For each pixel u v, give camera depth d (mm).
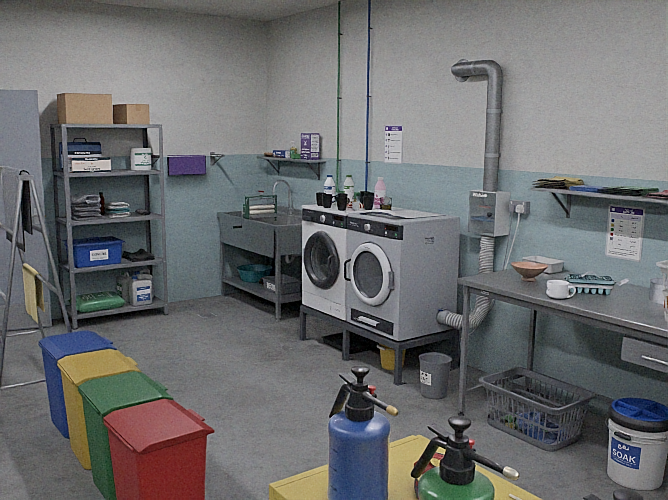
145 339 5584
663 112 3637
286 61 6728
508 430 3879
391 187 5584
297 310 6552
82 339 3900
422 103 5188
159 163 6524
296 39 6544
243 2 5955
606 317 3205
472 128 4793
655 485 3256
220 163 6910
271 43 6932
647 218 3773
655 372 3815
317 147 6300
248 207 6436
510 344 4689
